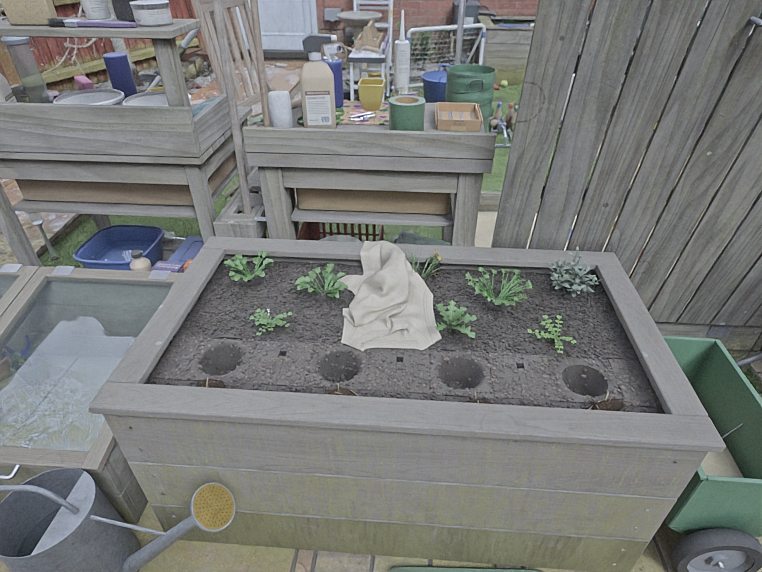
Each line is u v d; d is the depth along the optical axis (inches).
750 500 42.58
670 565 48.98
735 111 43.77
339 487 42.71
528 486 40.54
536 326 48.68
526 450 37.72
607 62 41.55
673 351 56.17
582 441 35.86
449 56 207.96
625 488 39.71
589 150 47.56
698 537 44.44
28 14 49.04
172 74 50.79
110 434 46.71
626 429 36.18
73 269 61.99
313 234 81.20
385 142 52.58
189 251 74.23
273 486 43.40
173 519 48.30
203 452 41.07
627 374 43.43
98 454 45.37
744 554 44.88
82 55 181.01
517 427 36.31
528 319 49.61
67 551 39.77
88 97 59.79
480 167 53.46
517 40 193.19
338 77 65.18
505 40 193.50
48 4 48.76
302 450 39.87
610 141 46.72
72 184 62.80
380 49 166.55
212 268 53.68
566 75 42.57
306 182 57.07
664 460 37.21
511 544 46.36
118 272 61.57
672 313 63.34
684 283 59.36
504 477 40.04
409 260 55.82
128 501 50.32
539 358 45.01
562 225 54.36
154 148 54.94
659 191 50.31
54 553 39.02
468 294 52.87
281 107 58.26
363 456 39.74
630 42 40.28
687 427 36.34
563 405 40.63
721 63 40.95
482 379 43.10
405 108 56.06
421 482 41.36
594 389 44.74
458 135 51.55
